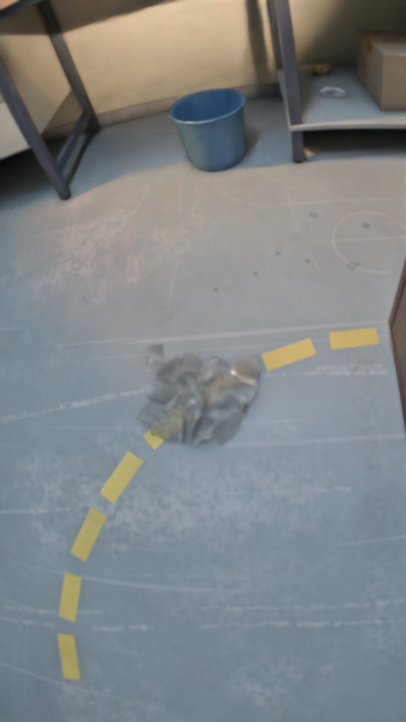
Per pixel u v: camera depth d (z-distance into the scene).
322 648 0.660
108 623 0.743
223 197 1.347
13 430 1.031
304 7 1.266
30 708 0.611
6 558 0.844
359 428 0.896
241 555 0.797
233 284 1.153
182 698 0.631
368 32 1.160
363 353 0.986
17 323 1.225
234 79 1.612
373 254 1.131
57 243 1.383
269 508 0.841
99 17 1.276
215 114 1.420
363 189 1.273
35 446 0.997
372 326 1.019
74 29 1.309
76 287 1.252
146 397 1.022
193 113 1.394
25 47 1.120
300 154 1.347
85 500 0.906
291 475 0.870
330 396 0.947
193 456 0.927
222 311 1.113
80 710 0.616
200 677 0.658
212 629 0.717
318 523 0.806
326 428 0.910
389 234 1.160
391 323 0.909
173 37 1.407
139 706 0.623
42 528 0.880
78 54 1.430
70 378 1.086
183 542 0.828
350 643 0.655
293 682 0.626
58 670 0.678
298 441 0.907
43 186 1.613
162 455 0.939
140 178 1.488
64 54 1.366
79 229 1.398
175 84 1.629
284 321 1.067
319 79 1.413
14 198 1.621
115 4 1.229
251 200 1.317
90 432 0.996
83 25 1.299
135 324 1.139
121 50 1.443
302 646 0.670
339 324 1.037
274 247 1.198
